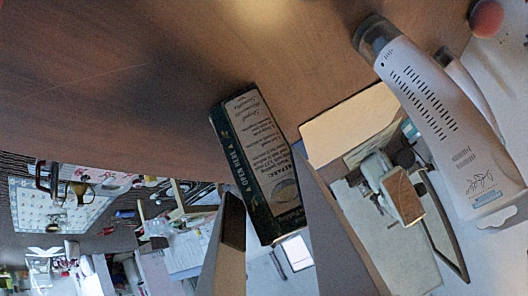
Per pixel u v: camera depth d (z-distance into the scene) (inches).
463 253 24.08
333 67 5.65
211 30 3.23
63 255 109.88
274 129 4.35
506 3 3.44
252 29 3.55
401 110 13.96
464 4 4.47
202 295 2.78
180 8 2.62
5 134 2.24
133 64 3.07
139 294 211.80
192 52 3.47
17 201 38.75
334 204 2.78
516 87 5.78
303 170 3.23
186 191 90.53
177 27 2.90
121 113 3.84
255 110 4.59
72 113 3.10
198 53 3.55
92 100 3.17
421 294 48.36
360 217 68.27
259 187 4.00
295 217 3.64
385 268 58.86
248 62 4.28
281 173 3.98
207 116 5.31
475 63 9.12
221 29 3.30
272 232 3.67
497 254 11.99
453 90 2.95
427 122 3.60
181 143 5.83
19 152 2.80
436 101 3.25
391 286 55.61
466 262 23.05
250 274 197.16
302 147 10.49
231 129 4.61
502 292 9.56
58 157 3.72
